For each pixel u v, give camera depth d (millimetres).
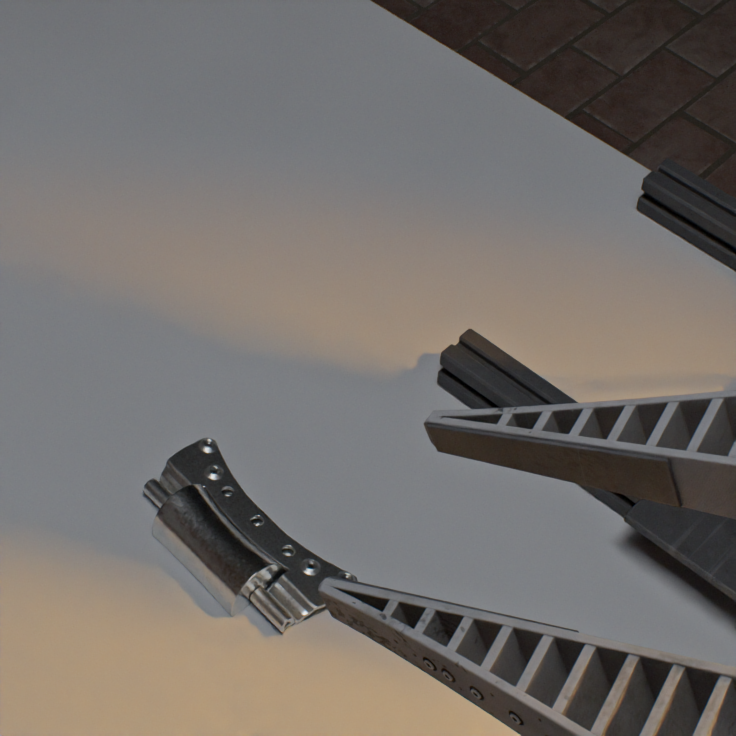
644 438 413
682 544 943
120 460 1005
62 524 973
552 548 981
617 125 2427
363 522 985
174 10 1280
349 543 975
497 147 1200
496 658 365
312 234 1135
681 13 2604
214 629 934
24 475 994
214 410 1033
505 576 967
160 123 1197
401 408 1042
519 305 1103
